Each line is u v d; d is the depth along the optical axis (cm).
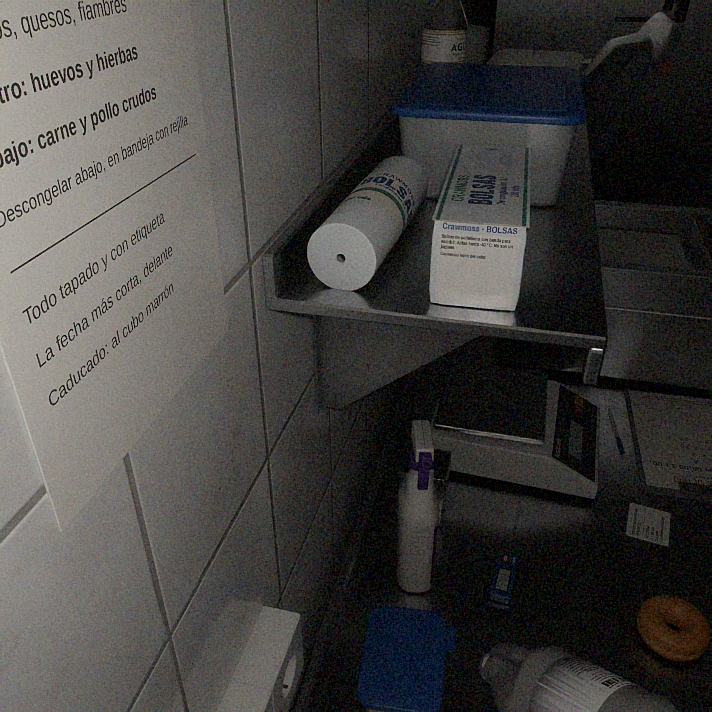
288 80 57.8
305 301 58.1
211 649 57.6
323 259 59.0
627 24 187.7
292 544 78.0
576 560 108.6
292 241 60.2
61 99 30.5
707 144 198.4
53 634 35.5
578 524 115.1
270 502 68.1
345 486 102.4
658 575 106.1
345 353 76.6
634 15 186.4
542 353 149.6
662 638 92.7
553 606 101.4
